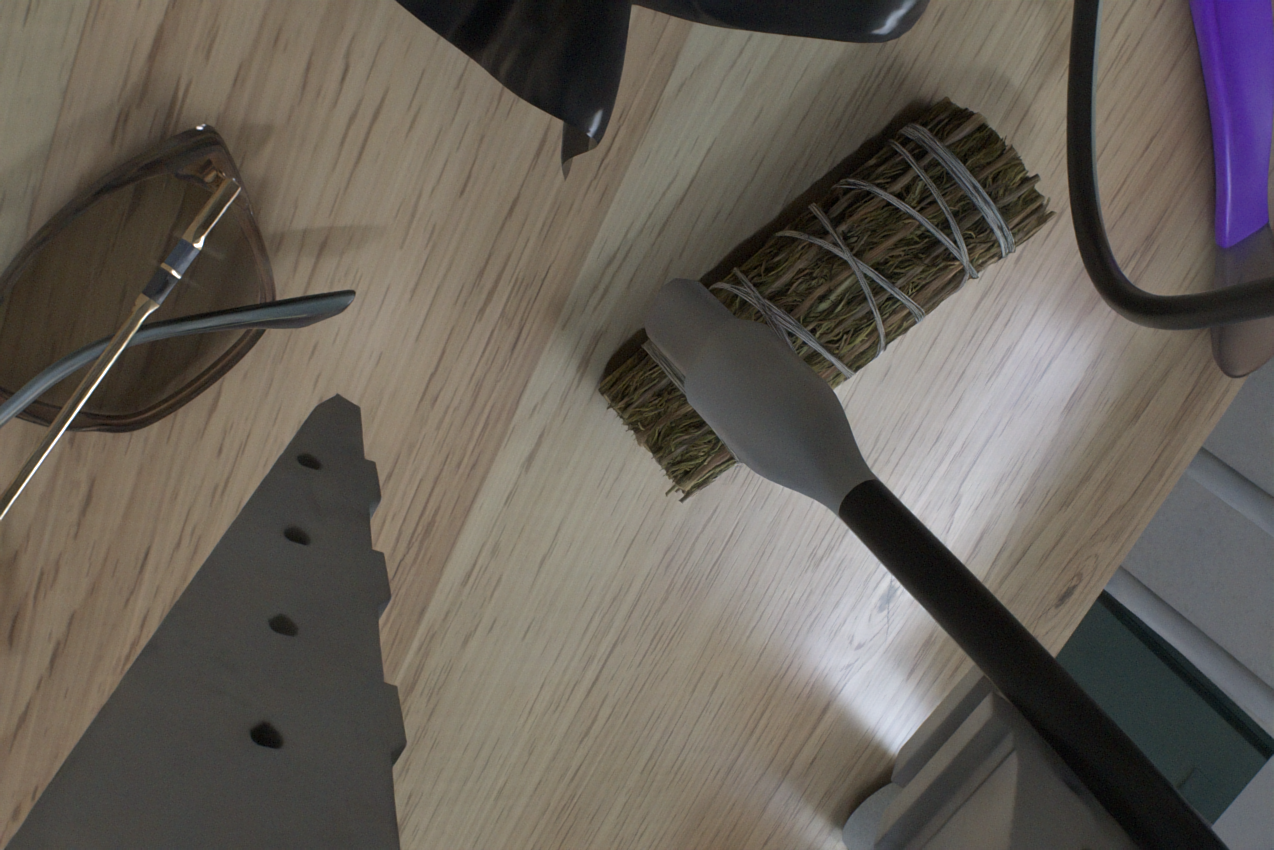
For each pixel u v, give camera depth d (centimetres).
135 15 21.1
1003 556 44.7
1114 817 11.2
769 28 24.8
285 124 23.5
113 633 28.1
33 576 26.2
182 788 6.7
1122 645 140.9
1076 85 26.6
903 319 29.5
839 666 43.6
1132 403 43.2
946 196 28.7
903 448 38.3
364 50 23.4
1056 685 11.8
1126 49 33.2
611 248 28.8
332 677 8.0
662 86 27.0
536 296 28.5
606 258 28.9
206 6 21.6
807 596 40.2
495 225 27.0
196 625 7.8
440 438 29.5
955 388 37.9
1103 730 11.5
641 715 39.6
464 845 39.0
